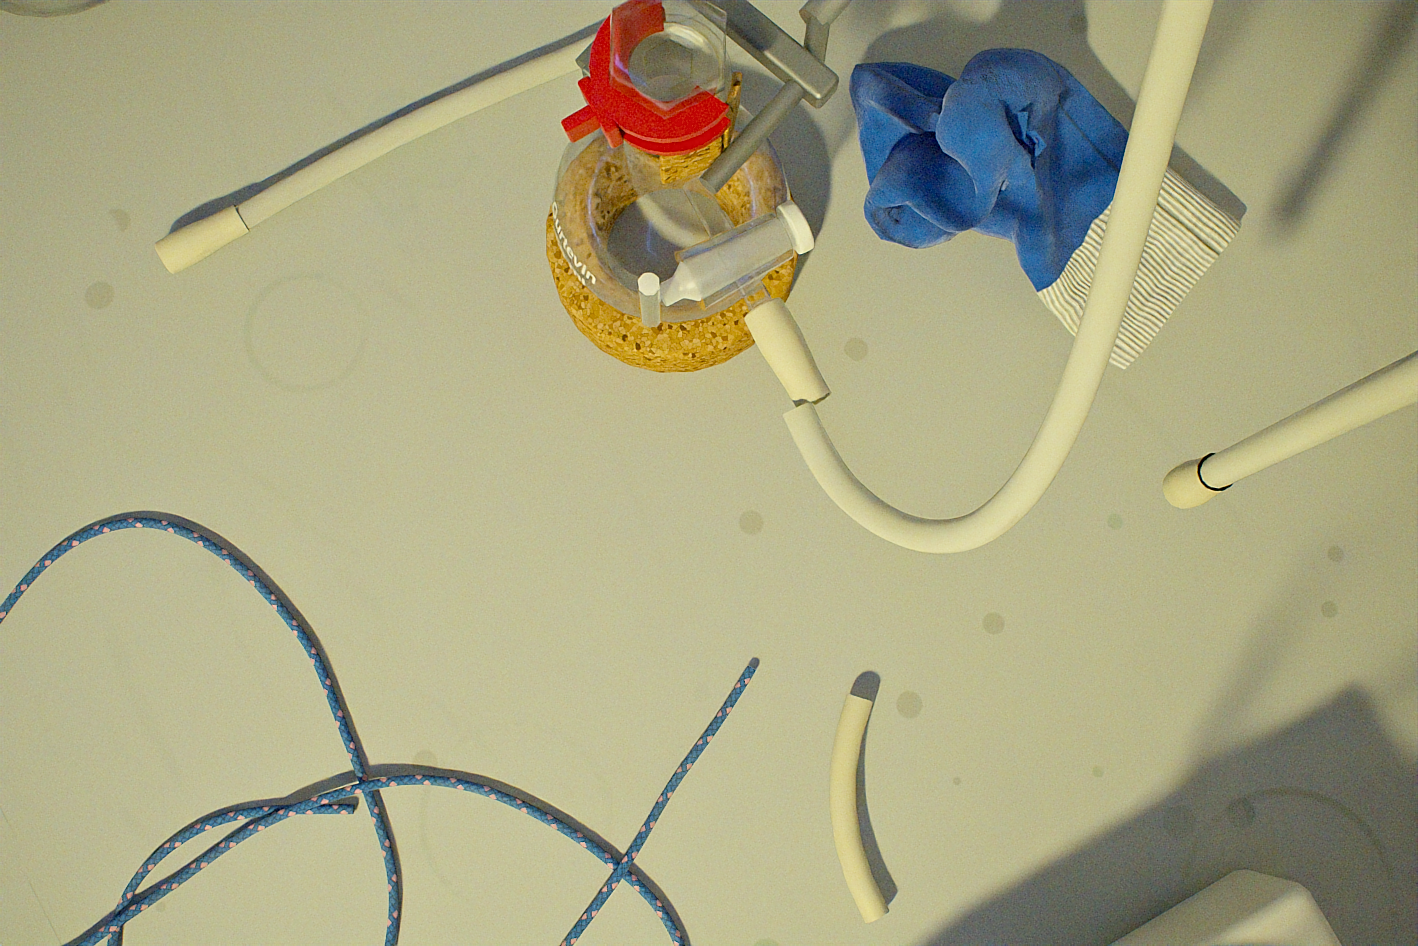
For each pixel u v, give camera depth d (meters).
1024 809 0.599
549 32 0.642
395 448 0.617
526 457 0.617
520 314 0.625
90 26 0.641
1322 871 0.597
